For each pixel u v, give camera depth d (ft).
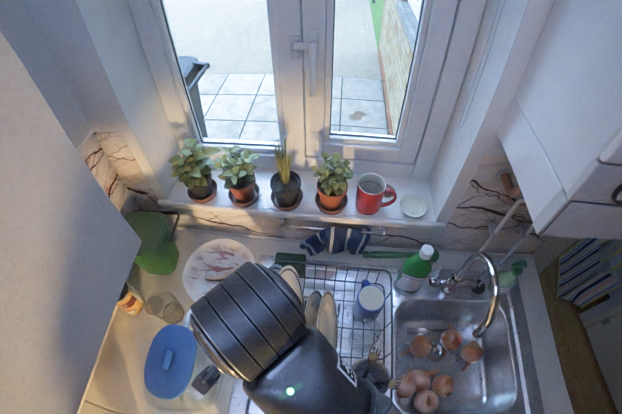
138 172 2.767
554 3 1.227
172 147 3.065
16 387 0.809
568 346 4.862
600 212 1.206
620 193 1.097
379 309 2.476
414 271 2.575
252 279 0.592
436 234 2.961
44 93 1.819
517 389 2.227
